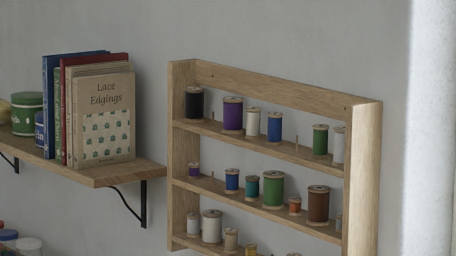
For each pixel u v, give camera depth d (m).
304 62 2.312
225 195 2.452
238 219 2.540
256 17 2.409
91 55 2.681
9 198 3.355
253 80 2.416
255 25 2.415
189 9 2.584
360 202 2.167
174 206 2.601
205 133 2.466
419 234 2.196
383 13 2.131
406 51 2.100
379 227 2.207
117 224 2.925
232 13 2.469
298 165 2.365
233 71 2.464
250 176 2.418
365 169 2.160
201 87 2.541
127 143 2.707
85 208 3.036
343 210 2.165
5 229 3.206
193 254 2.687
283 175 2.349
